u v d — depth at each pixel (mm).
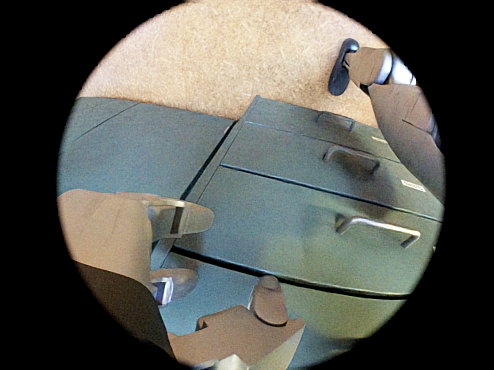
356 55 366
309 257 195
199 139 556
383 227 198
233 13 509
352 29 467
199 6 500
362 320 148
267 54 586
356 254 205
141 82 741
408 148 168
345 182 311
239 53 600
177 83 720
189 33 575
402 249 218
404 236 236
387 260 203
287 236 212
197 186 251
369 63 298
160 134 546
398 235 236
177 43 606
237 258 183
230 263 182
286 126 452
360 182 319
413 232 195
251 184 270
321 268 187
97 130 518
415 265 199
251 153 334
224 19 527
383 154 432
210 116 695
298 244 206
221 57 621
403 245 219
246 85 677
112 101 704
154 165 435
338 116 485
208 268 170
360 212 260
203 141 550
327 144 413
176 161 459
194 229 128
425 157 139
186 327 130
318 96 649
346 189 297
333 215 248
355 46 466
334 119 563
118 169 405
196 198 235
